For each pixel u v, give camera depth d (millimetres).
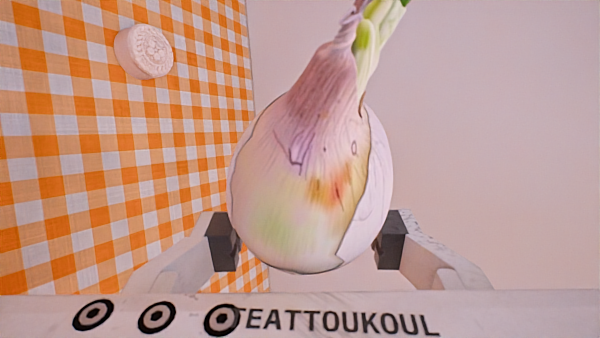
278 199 77
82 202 260
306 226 79
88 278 263
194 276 106
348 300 74
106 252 277
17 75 223
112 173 283
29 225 227
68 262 249
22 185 224
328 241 84
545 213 340
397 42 387
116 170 287
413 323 67
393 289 425
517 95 339
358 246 91
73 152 255
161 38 304
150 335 66
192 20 376
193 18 378
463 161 370
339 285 461
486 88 351
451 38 361
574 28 312
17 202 221
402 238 108
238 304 73
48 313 71
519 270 357
